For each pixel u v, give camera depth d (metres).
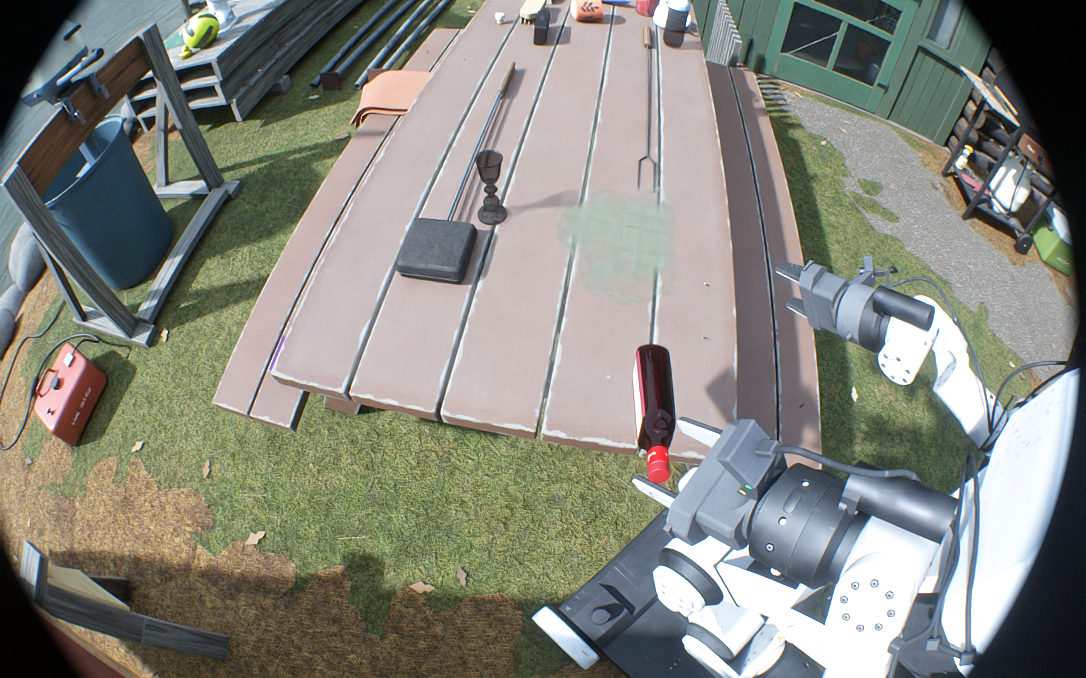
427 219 0.852
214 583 1.204
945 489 1.307
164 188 2.049
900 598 0.218
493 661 1.145
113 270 1.636
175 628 0.944
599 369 0.755
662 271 0.847
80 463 1.356
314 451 1.442
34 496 1.248
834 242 1.876
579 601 1.061
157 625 0.890
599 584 1.080
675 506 0.400
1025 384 1.498
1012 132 1.478
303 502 1.361
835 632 0.260
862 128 2.385
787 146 2.201
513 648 1.165
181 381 1.551
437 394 0.736
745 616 0.873
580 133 1.034
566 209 0.916
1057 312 1.732
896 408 1.485
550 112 1.075
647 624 1.048
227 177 2.099
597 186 0.949
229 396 1.055
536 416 0.718
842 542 0.288
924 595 0.269
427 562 1.287
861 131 2.364
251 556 1.262
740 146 1.498
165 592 1.165
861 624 0.242
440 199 0.932
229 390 1.062
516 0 1.447
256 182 2.062
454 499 1.380
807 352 1.111
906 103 2.316
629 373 0.752
